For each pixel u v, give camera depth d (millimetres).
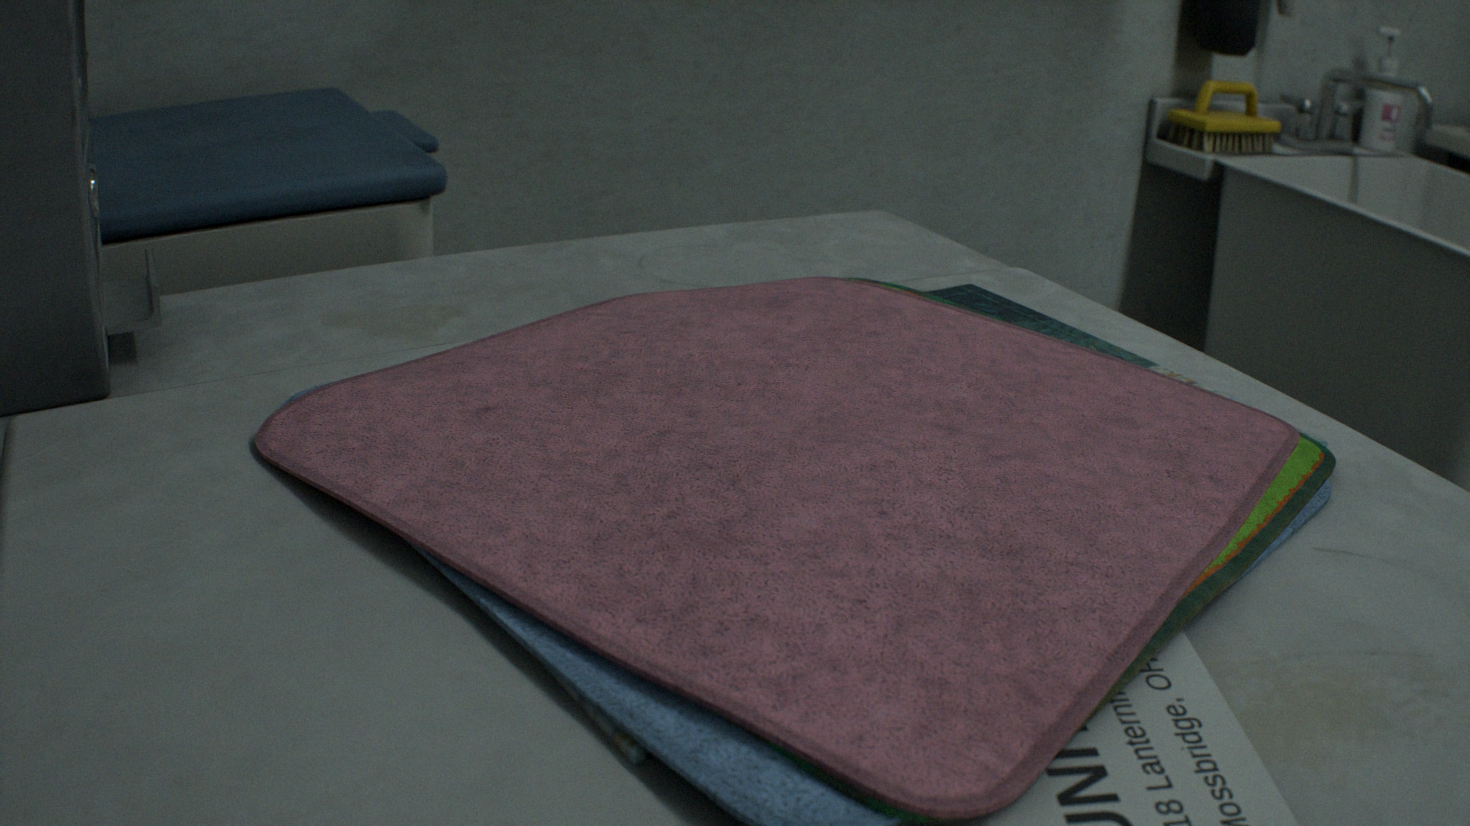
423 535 285
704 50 1049
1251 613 282
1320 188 1425
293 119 735
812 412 361
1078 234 1379
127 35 794
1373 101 1514
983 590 269
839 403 369
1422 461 1112
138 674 236
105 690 229
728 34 1054
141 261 549
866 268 594
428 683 245
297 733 225
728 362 395
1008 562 280
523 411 352
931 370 398
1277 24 1427
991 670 241
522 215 1028
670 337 413
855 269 592
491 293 532
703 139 1086
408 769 219
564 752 228
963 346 421
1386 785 219
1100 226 1393
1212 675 258
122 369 435
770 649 244
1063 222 1358
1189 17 1337
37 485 308
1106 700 236
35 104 353
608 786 220
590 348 400
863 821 204
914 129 1199
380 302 516
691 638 249
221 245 569
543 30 968
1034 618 259
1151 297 1493
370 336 478
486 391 364
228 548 287
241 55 849
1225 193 1299
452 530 287
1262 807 210
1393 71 1497
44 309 383
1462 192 1480
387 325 490
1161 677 249
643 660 243
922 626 255
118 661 239
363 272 554
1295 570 303
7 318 376
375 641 257
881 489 310
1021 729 224
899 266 601
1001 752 217
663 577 271
